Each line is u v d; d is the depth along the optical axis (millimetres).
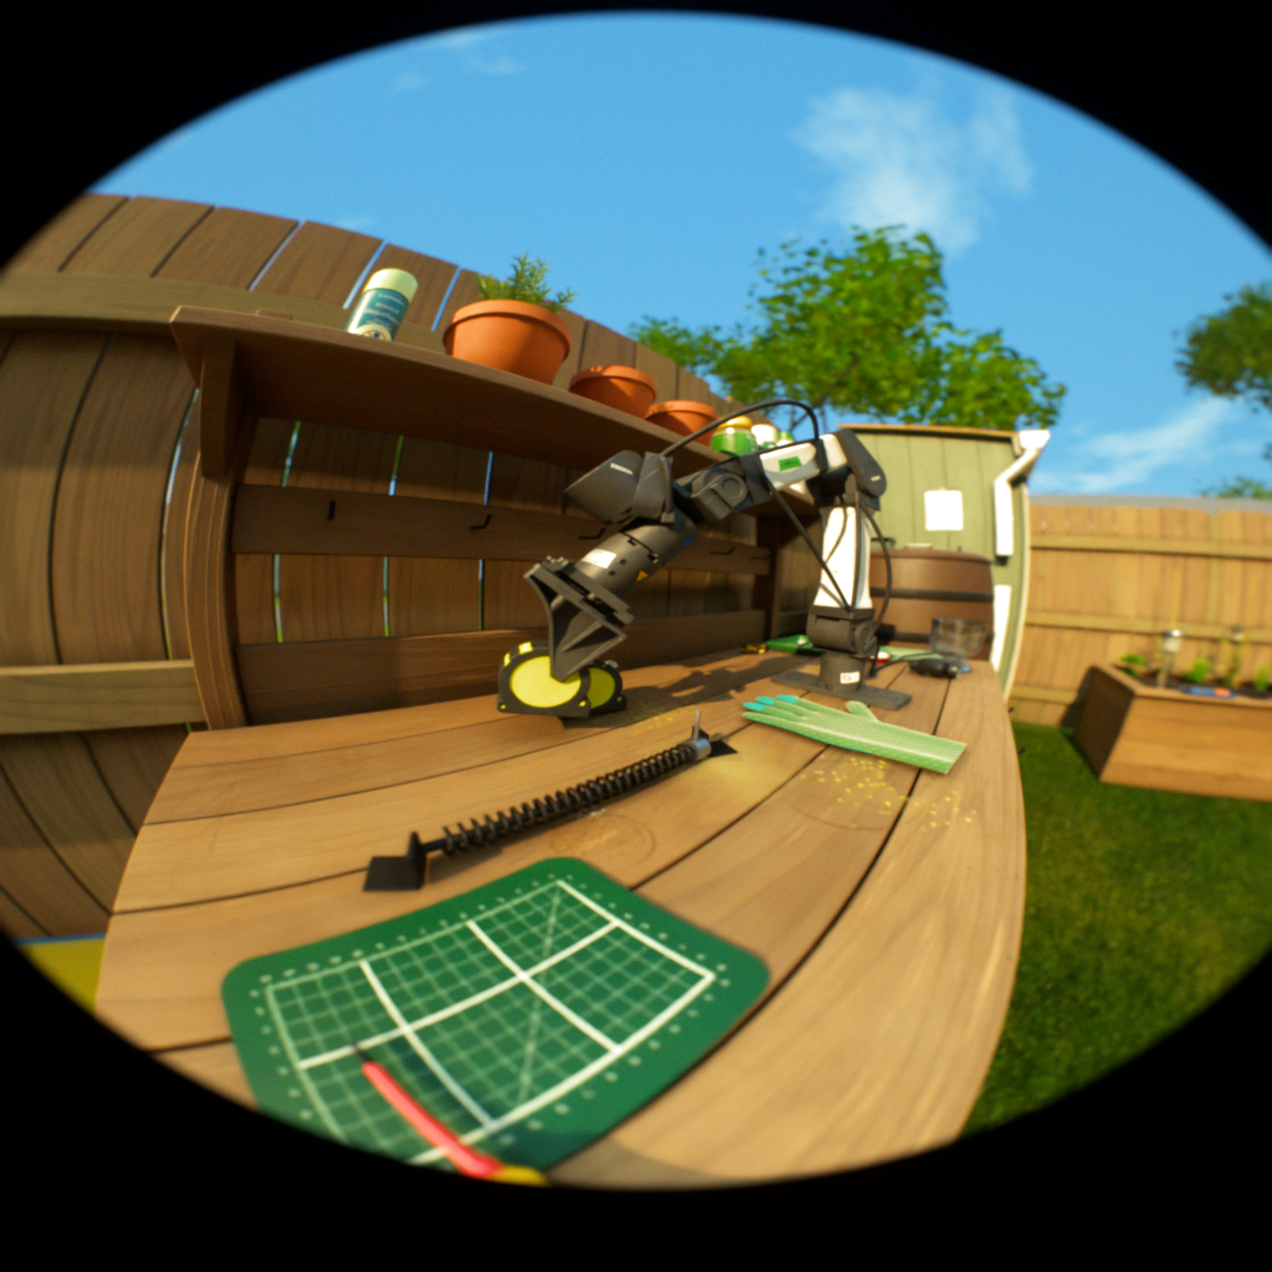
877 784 243
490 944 96
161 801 122
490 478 557
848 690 476
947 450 1236
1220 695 624
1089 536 1486
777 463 377
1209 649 961
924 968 72
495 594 587
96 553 201
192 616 229
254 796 165
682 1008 68
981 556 839
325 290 295
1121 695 1049
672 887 146
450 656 442
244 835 126
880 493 443
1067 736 1474
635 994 76
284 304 250
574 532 554
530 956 93
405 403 308
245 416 232
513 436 430
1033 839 765
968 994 51
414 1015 51
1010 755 257
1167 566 1156
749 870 158
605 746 328
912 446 1333
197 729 289
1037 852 695
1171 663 1055
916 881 130
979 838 155
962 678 550
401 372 246
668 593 880
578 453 506
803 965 88
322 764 229
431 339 401
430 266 379
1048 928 382
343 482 405
